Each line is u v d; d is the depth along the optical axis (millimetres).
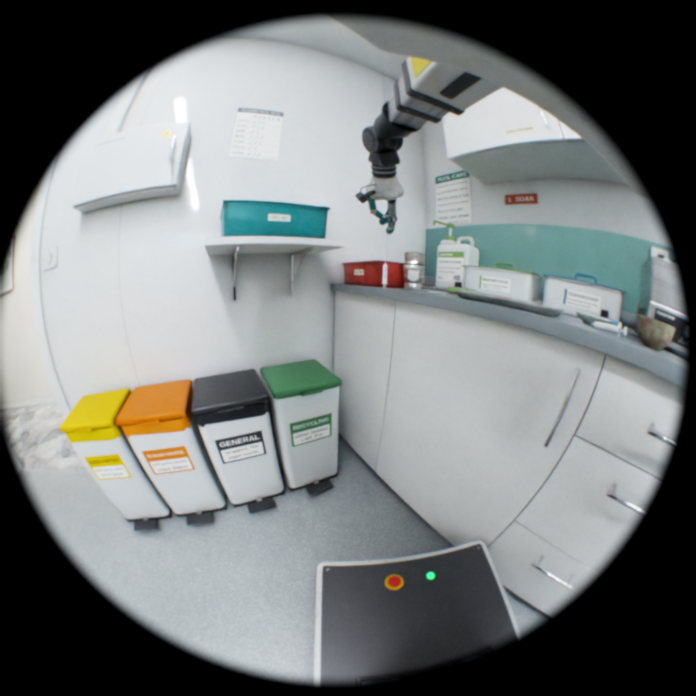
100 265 510
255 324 915
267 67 453
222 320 841
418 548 624
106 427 455
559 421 280
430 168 1039
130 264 583
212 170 616
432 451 633
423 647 160
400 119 248
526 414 376
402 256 1182
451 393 558
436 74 114
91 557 244
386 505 849
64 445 714
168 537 541
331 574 392
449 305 507
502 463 424
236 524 700
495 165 595
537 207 625
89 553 254
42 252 307
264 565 544
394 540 673
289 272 919
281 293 931
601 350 219
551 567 222
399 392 743
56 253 358
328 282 1021
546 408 335
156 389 676
